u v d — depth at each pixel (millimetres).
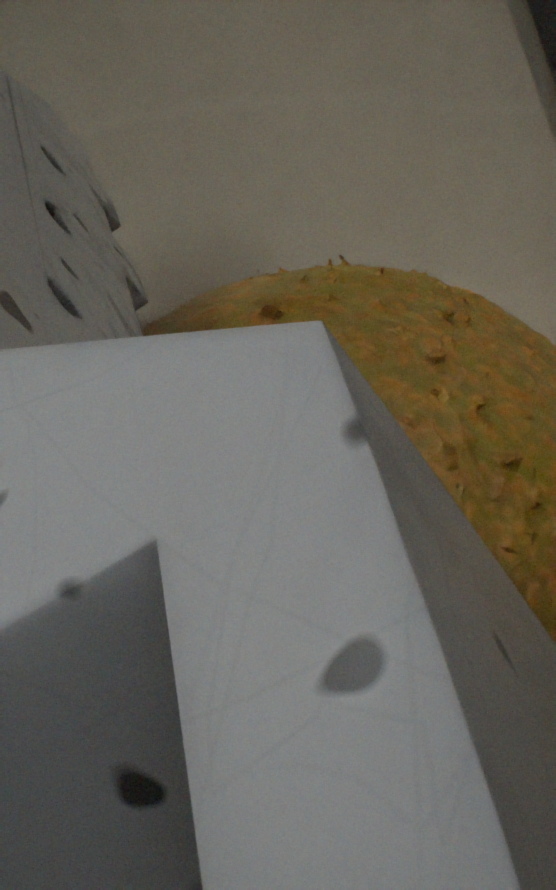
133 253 91
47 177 59
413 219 87
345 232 88
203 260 90
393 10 86
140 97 90
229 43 88
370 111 87
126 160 90
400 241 87
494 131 85
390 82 86
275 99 88
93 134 90
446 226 86
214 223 89
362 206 87
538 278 85
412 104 86
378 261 87
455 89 85
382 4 86
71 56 90
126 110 90
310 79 87
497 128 85
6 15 91
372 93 87
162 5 89
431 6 85
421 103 86
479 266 86
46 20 90
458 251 86
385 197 87
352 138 87
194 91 89
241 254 89
